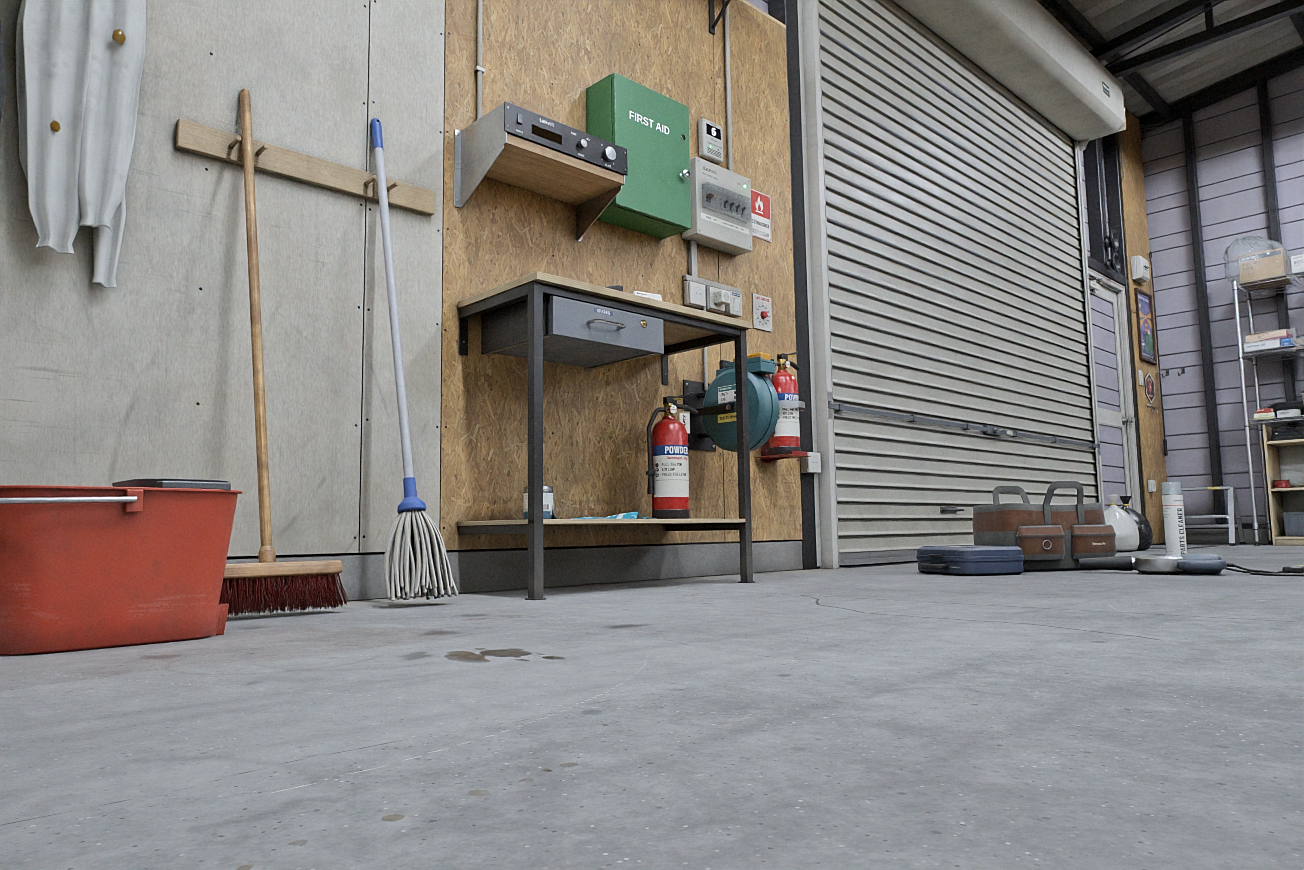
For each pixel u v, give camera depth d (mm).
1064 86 5353
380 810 544
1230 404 6825
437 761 659
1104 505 6274
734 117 3552
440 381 2502
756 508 3435
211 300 2089
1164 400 7167
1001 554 2988
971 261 4866
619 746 696
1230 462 6801
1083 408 5865
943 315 4578
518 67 2799
